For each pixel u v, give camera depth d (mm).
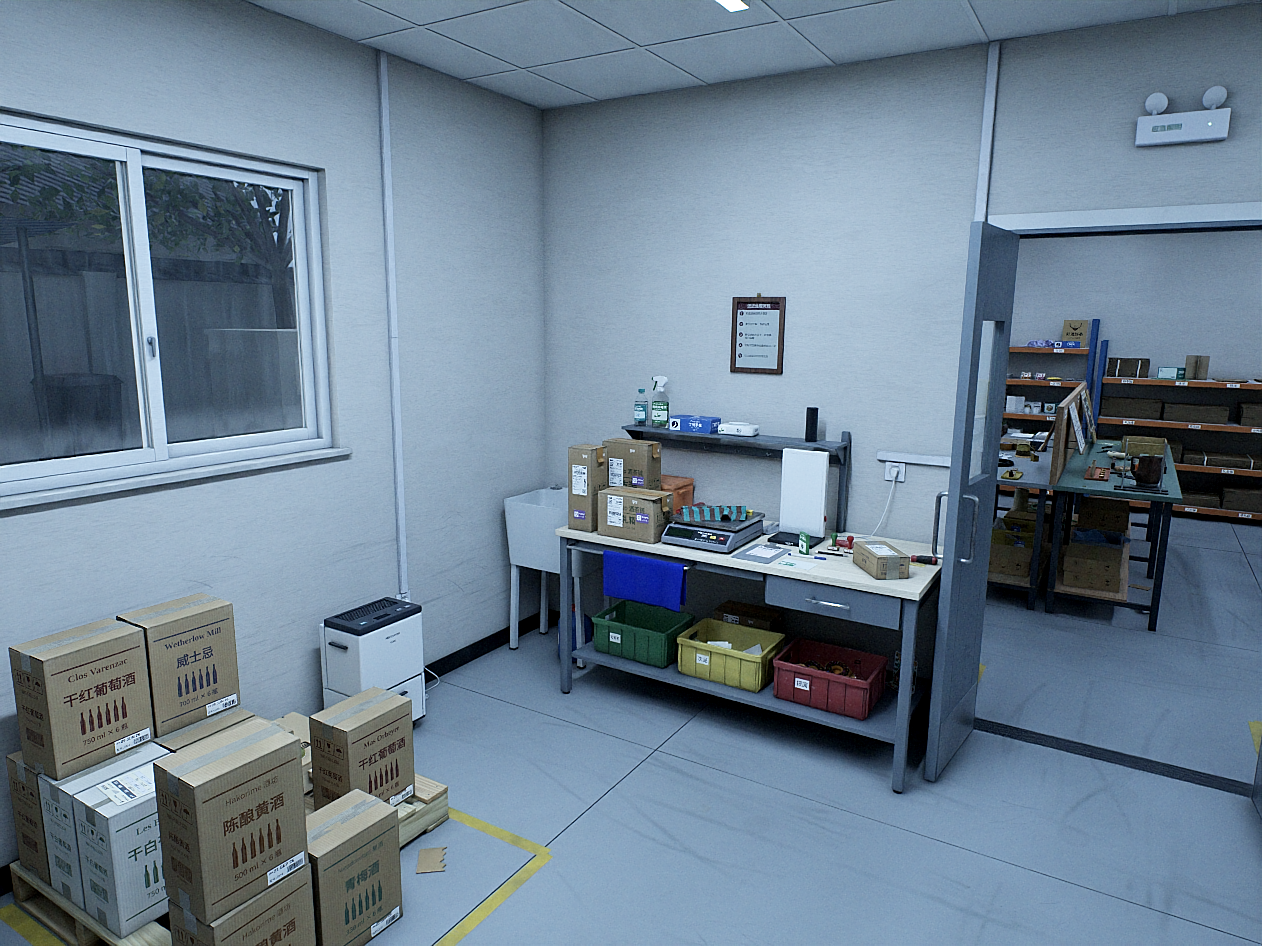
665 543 3493
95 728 2307
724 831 2832
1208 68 2821
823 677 3253
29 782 2302
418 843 2747
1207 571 5918
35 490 2489
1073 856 2723
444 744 3386
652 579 3392
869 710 3259
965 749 3399
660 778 3155
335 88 3182
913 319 3449
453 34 3140
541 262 4374
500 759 3276
